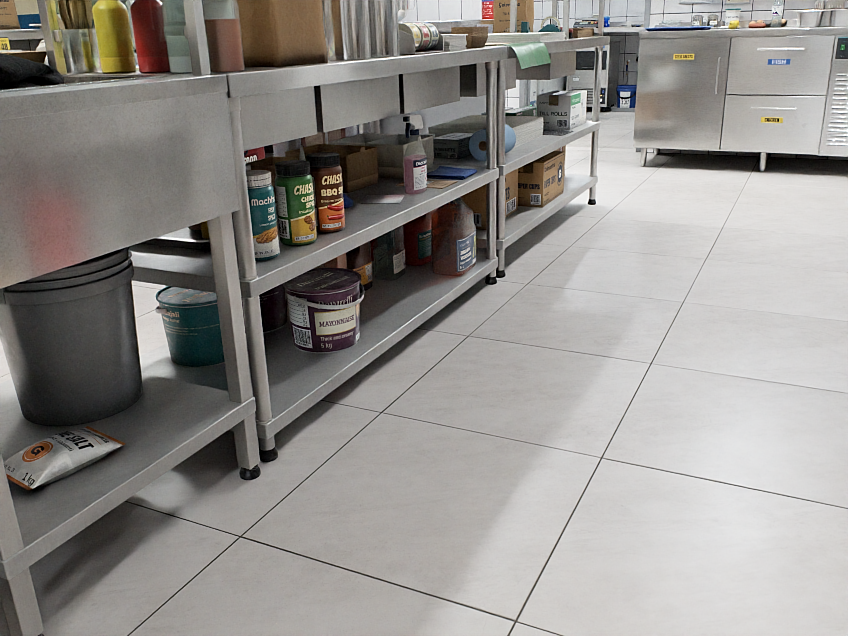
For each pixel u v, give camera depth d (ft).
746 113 16.762
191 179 4.909
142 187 4.557
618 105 29.180
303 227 6.518
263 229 6.088
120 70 5.637
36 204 3.945
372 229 7.179
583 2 30.049
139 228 4.576
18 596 4.201
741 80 16.601
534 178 12.024
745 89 16.623
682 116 17.343
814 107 16.170
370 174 8.938
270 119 6.347
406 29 7.499
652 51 17.184
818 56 15.850
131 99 4.394
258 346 5.897
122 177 4.415
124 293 5.529
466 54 8.375
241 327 5.616
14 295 5.084
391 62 6.958
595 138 14.169
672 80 17.196
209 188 5.066
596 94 13.908
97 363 5.426
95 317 5.325
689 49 16.848
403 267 9.580
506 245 10.486
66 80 5.334
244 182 5.494
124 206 4.455
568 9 11.727
